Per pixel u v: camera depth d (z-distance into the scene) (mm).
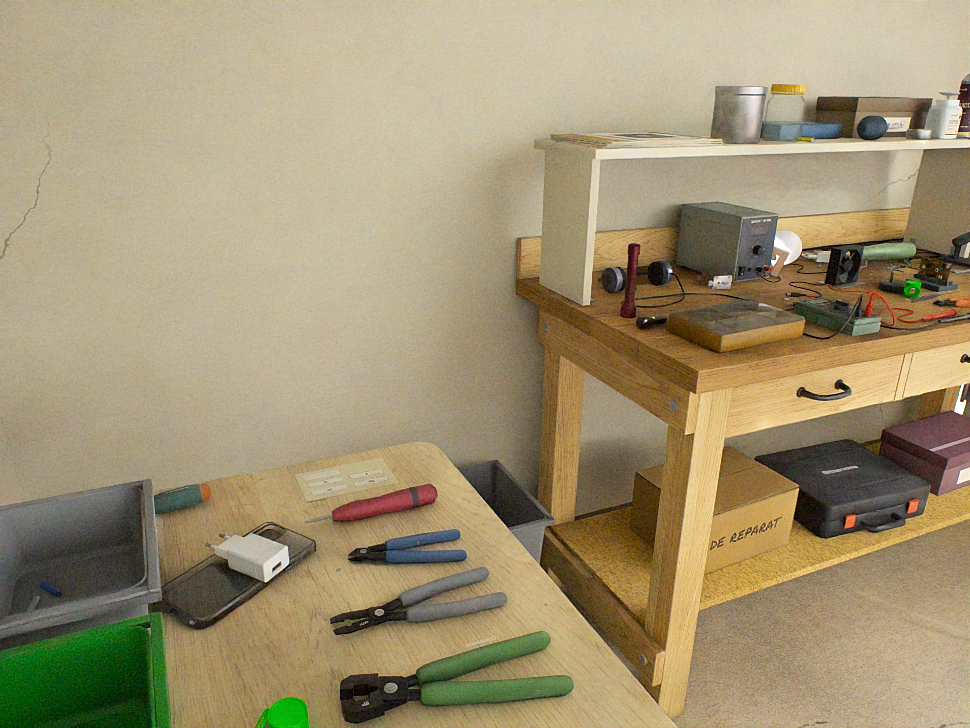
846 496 1771
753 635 1733
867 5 1832
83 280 1304
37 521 743
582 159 1385
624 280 1527
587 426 1910
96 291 1319
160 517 844
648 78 1643
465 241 1589
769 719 1504
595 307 1446
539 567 768
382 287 1545
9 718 554
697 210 1688
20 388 1320
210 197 1346
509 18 1466
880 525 1759
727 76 1729
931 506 1903
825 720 1504
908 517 1841
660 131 1702
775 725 1490
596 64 1579
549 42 1518
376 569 761
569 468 1758
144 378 1404
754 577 1618
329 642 662
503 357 1730
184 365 1428
